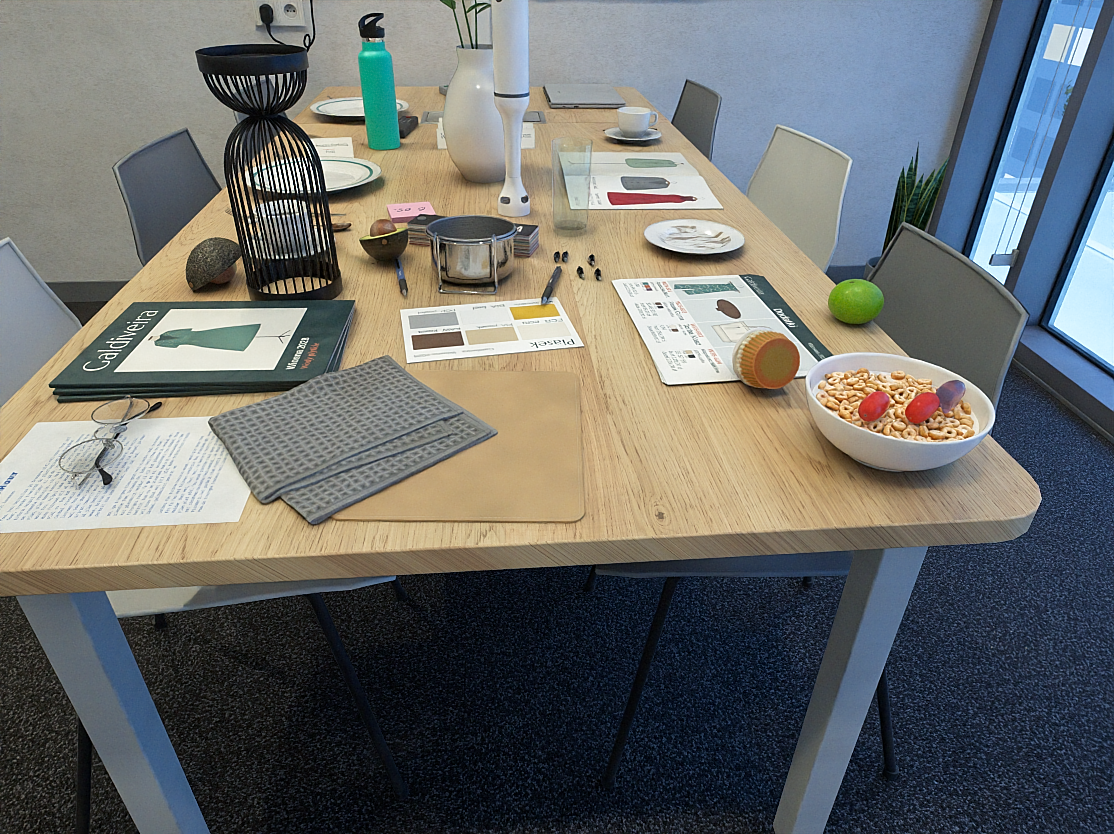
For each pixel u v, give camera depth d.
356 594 1.554
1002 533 0.653
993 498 0.668
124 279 2.731
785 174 1.703
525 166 1.608
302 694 1.348
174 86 2.411
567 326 0.946
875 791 1.210
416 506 0.642
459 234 1.115
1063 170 2.244
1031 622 1.518
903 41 2.543
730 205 1.394
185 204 1.585
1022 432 2.110
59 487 0.660
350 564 0.603
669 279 1.077
